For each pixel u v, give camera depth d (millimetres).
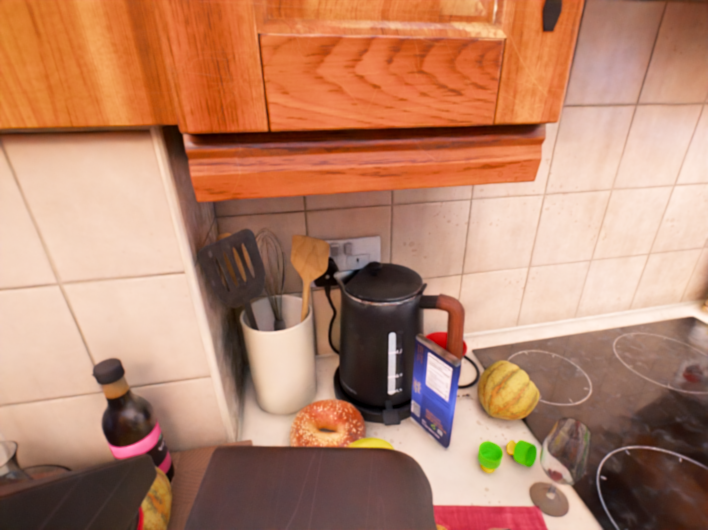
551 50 299
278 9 256
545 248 792
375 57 274
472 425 630
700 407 656
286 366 601
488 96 304
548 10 284
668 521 486
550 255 803
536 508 507
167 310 453
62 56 312
